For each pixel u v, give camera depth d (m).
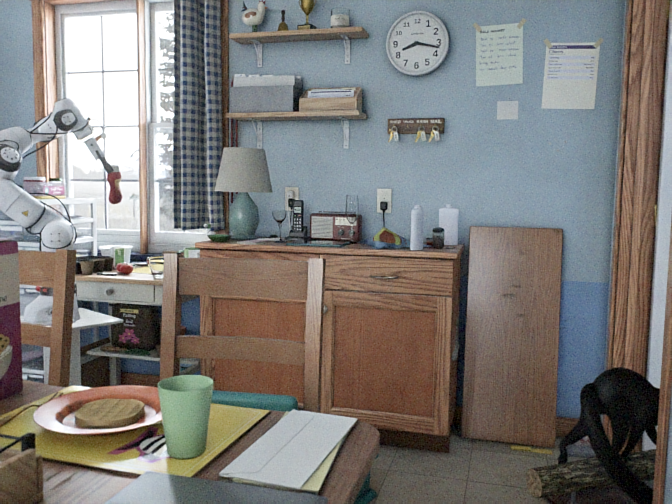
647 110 2.460
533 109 2.788
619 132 2.556
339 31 2.843
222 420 0.967
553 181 2.793
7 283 1.059
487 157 2.858
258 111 2.960
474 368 2.844
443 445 2.685
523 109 2.799
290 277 1.415
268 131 3.122
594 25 2.693
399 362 2.624
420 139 2.930
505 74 2.805
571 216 2.786
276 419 0.986
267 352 1.427
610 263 2.745
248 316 2.786
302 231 2.984
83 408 0.967
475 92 2.846
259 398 1.335
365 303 2.630
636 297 2.531
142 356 3.082
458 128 2.880
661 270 2.464
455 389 2.903
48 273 1.535
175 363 1.448
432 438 2.695
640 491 1.997
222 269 1.448
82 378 3.158
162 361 1.442
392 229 3.003
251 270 1.441
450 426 2.698
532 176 2.814
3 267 1.049
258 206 3.172
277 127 3.108
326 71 3.018
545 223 2.818
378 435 0.930
